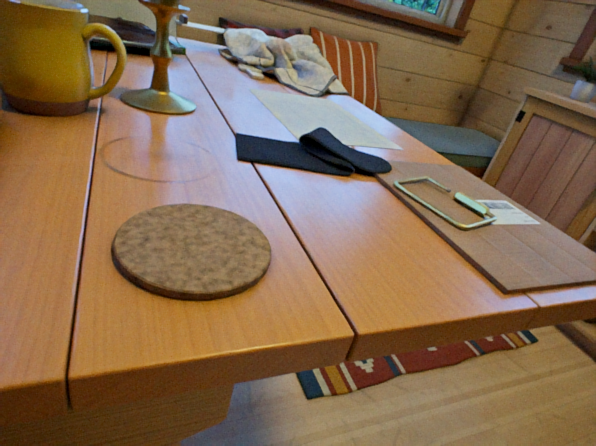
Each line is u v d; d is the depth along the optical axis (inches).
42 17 12.75
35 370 6.09
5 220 8.95
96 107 16.42
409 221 13.96
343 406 40.79
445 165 20.48
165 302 7.93
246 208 12.01
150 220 9.84
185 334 7.36
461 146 74.72
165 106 17.85
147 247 8.90
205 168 13.78
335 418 39.38
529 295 11.51
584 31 71.80
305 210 12.81
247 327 7.87
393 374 45.66
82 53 14.28
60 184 10.76
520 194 66.63
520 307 10.84
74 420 8.40
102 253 8.75
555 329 61.62
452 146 72.76
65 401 6.39
